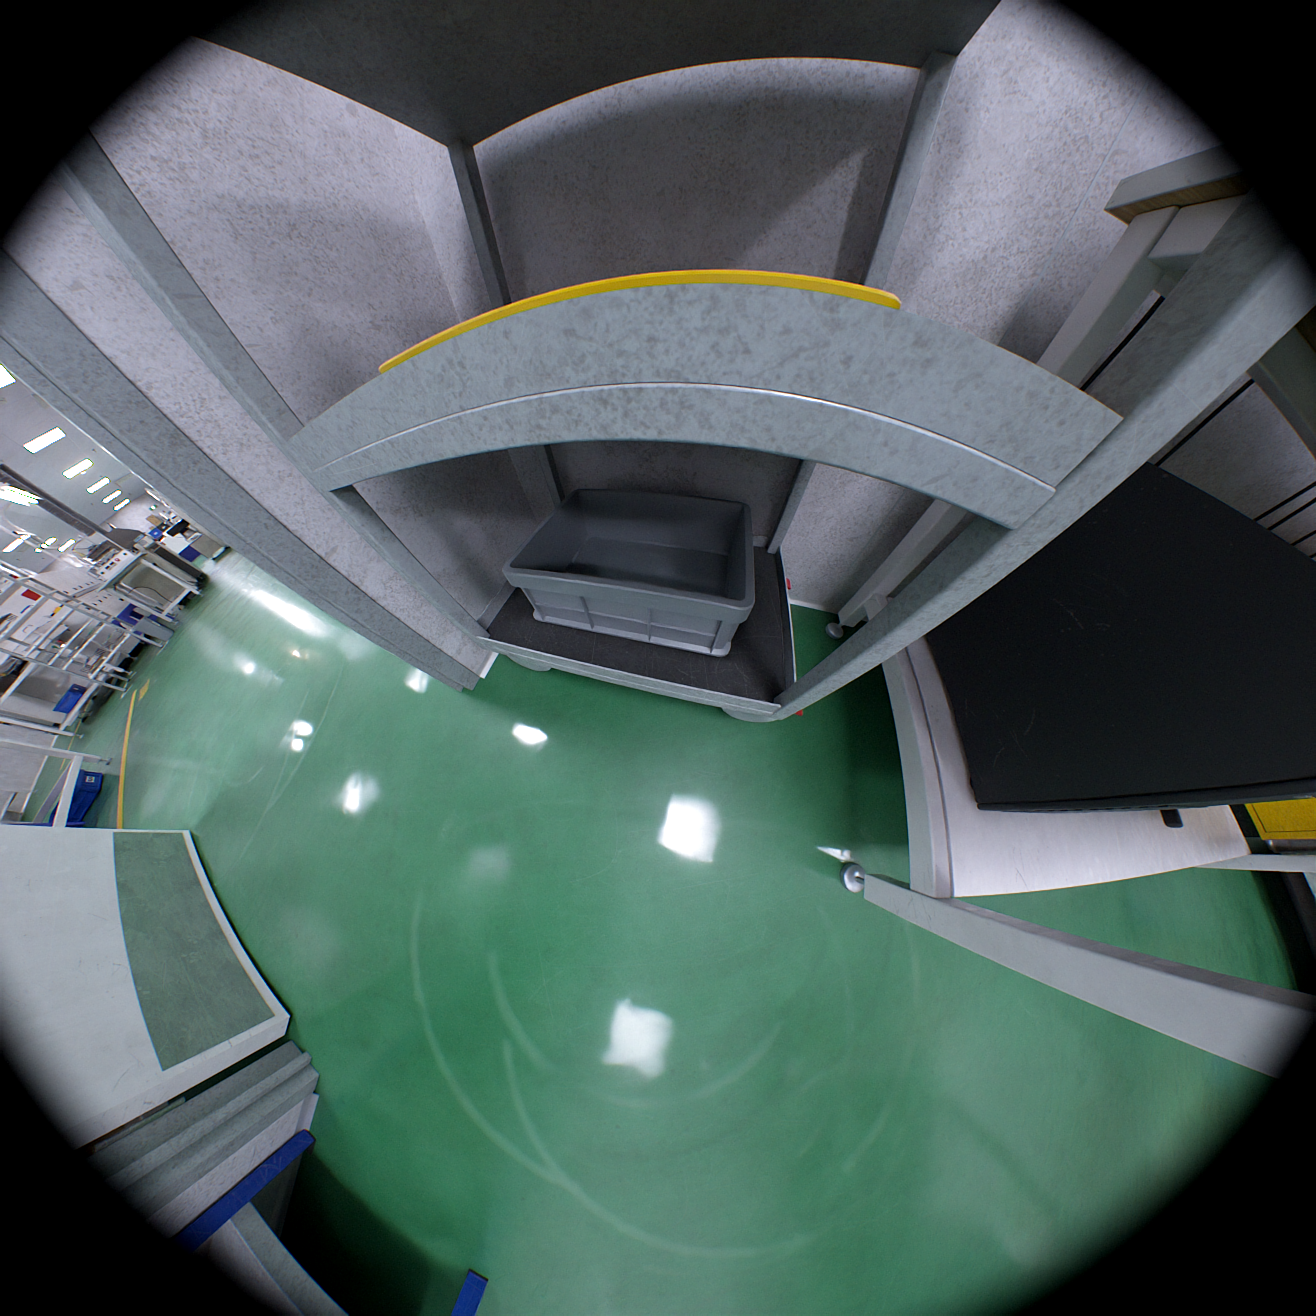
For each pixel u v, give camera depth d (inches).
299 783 14.90
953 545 3.48
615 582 10.87
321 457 4.18
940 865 7.02
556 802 15.85
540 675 21.45
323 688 21.04
